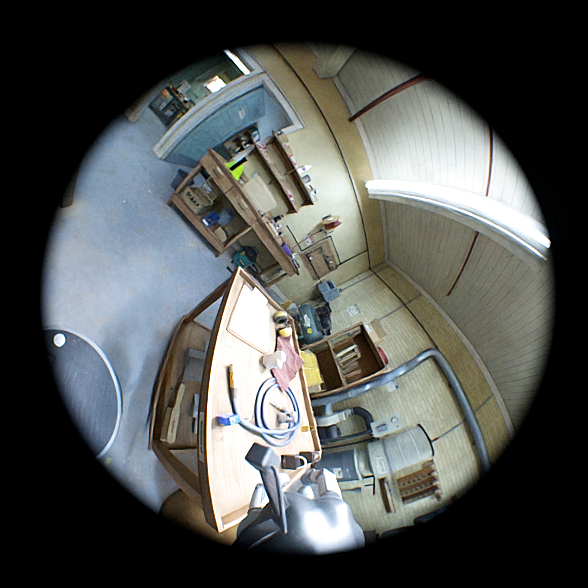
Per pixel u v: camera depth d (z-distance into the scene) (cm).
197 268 117.1
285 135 95.3
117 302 33.9
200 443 11.6
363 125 82.5
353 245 260.1
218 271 151.1
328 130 97.8
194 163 137.8
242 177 135.2
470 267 78.2
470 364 83.1
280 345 60.2
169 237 87.7
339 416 129.7
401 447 60.0
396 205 162.6
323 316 267.0
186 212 102.4
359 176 156.7
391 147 84.0
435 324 158.0
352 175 155.7
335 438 102.3
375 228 235.1
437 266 141.2
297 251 251.1
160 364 49.1
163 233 80.6
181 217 108.7
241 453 16.2
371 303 259.0
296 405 47.0
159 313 62.8
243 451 17.0
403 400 124.3
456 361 103.2
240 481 9.9
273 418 32.5
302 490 5.8
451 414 64.4
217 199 135.4
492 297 52.3
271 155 122.2
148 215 62.9
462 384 77.7
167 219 86.9
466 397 57.1
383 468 49.6
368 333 178.9
